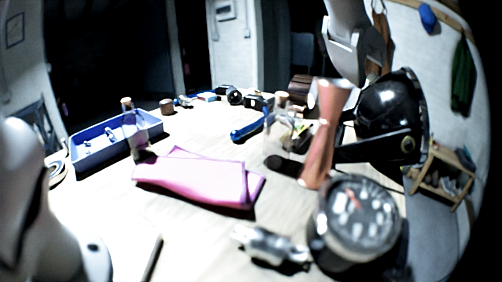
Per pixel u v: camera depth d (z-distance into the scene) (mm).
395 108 128
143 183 216
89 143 311
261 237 112
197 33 7339
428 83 548
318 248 92
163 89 3242
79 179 221
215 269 113
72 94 4058
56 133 1318
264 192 188
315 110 397
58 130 1330
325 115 148
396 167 169
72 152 258
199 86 4389
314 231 101
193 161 234
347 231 80
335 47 212
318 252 92
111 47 4910
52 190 191
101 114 3196
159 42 2765
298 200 170
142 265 106
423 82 593
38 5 689
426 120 87
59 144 1326
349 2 127
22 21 621
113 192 199
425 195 603
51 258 55
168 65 2909
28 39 776
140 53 3119
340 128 277
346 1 128
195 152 276
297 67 3519
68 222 133
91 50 4420
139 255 114
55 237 67
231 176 203
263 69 1955
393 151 126
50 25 2228
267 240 110
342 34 176
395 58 755
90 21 2979
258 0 1524
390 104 135
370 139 149
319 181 173
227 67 2150
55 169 233
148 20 2641
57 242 67
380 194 95
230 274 108
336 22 170
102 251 102
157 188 207
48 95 1157
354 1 122
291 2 2575
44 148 932
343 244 69
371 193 100
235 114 404
